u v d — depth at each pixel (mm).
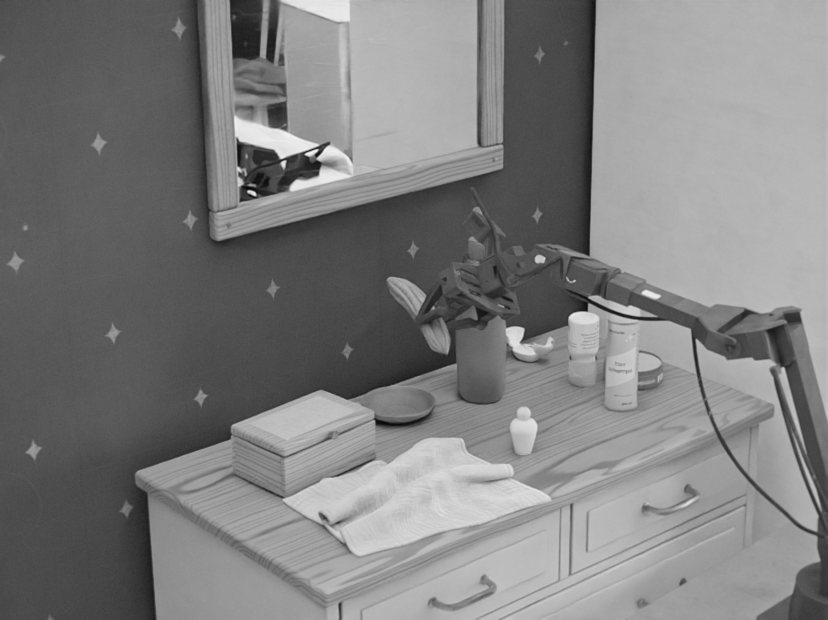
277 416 2344
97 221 2247
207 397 2441
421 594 2177
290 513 2241
